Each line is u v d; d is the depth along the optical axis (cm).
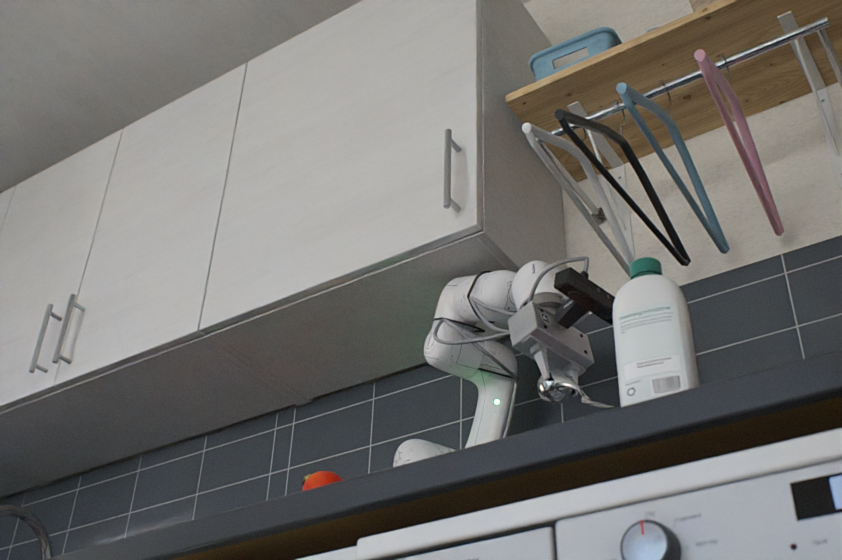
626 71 184.5
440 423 196.3
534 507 102.9
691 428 96.6
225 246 208.3
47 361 225.1
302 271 189.7
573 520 99.7
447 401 198.1
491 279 163.2
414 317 192.3
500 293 161.6
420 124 191.9
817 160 178.9
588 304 146.7
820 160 178.6
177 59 268.2
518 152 195.7
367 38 217.6
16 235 265.8
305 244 193.4
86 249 240.8
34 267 251.1
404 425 201.2
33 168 305.2
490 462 106.9
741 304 172.0
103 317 221.2
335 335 198.3
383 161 192.6
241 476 220.4
